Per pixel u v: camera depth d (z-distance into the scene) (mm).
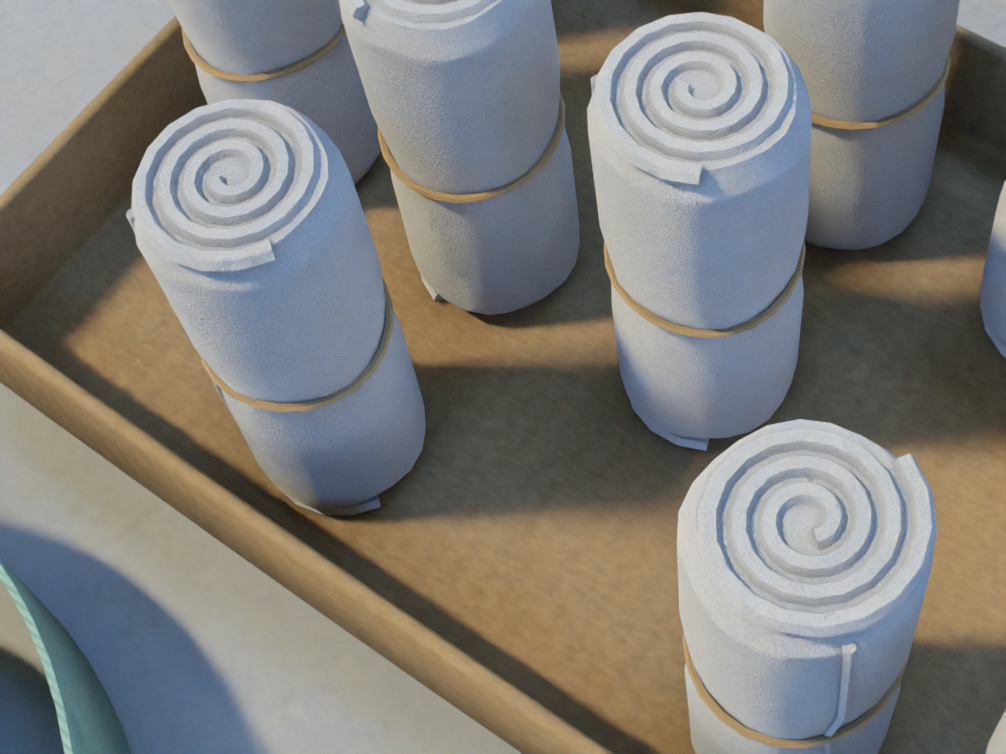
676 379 372
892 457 277
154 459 376
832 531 269
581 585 389
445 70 335
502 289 408
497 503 401
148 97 440
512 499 401
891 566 267
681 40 319
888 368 407
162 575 406
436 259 402
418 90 342
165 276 316
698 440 399
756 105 310
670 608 384
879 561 266
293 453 372
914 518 270
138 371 429
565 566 392
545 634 384
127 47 486
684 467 400
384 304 361
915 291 416
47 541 413
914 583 265
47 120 476
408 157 367
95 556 410
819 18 345
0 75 486
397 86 344
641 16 465
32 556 412
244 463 413
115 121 433
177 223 311
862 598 265
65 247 442
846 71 356
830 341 412
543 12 342
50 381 388
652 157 307
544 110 364
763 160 308
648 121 311
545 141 374
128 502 416
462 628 387
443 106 346
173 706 390
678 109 313
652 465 401
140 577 406
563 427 409
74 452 424
